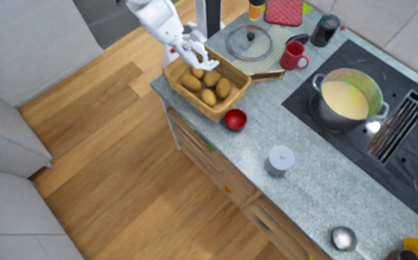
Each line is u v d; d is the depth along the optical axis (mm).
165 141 1916
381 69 1075
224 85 961
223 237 1642
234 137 943
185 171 1821
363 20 2148
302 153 919
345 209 839
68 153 1869
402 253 762
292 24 1169
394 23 1986
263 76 1004
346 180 880
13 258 1014
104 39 2331
